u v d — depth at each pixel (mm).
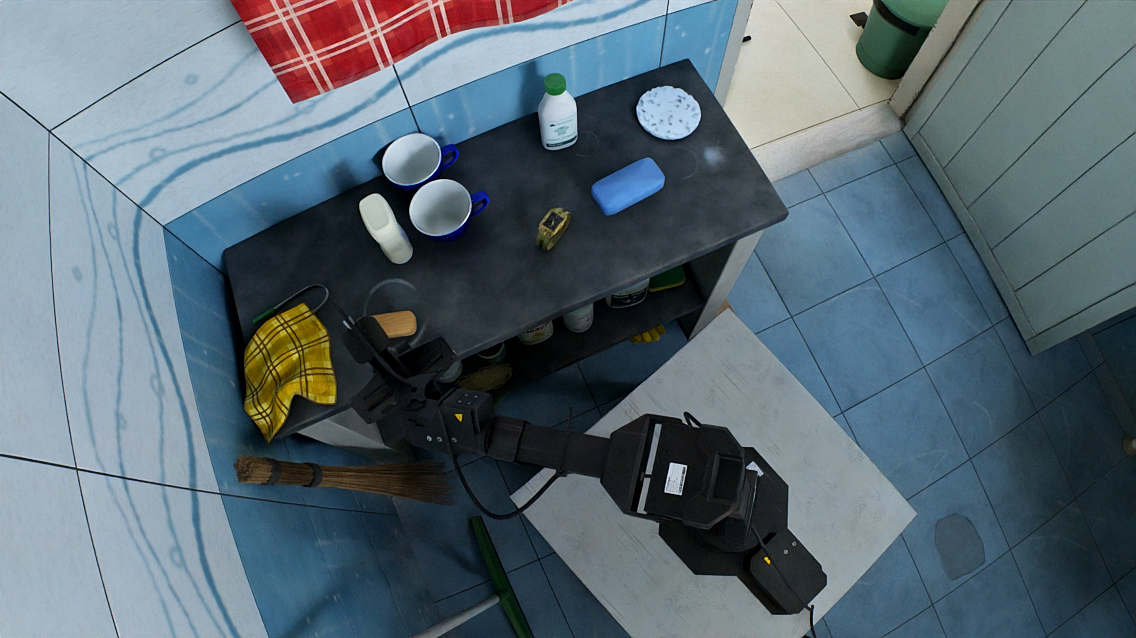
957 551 1586
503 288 1037
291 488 1066
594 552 993
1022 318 1715
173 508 677
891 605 1555
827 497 1005
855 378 1743
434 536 1653
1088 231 1347
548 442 681
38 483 461
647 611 963
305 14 541
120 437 625
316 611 932
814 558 969
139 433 669
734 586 970
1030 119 1403
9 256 519
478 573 1622
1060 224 1438
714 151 1101
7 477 425
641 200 1076
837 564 972
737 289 1830
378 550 1377
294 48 576
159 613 556
